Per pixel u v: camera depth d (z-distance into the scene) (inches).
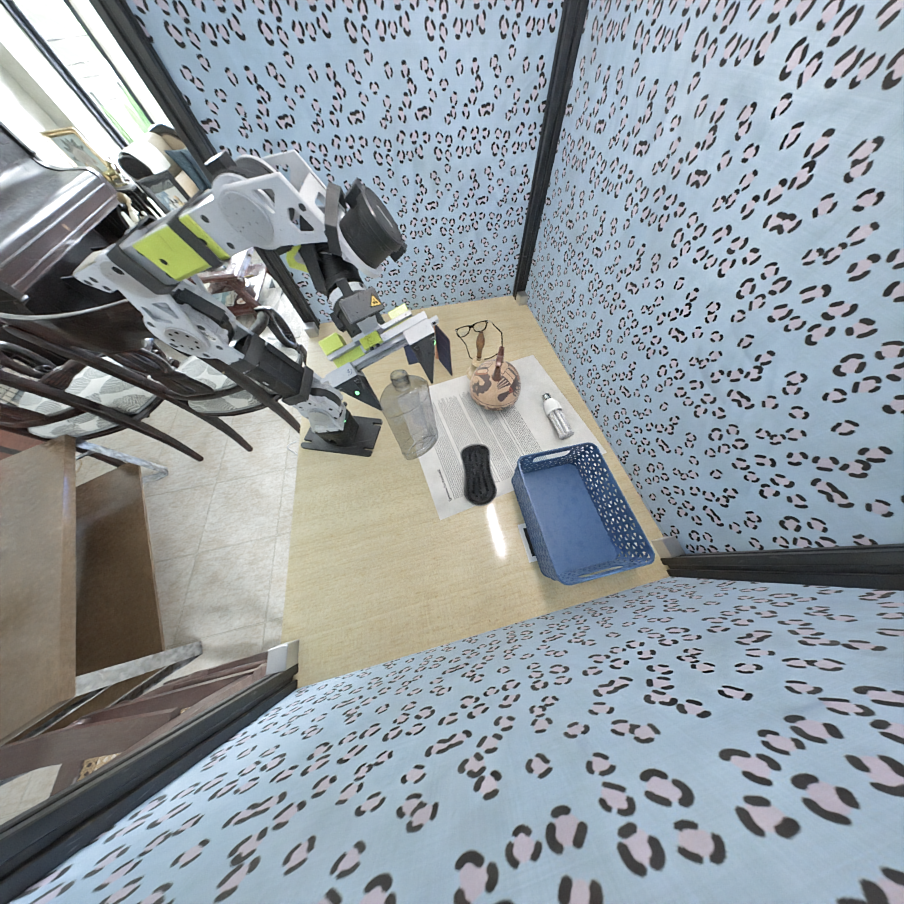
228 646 43.59
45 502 38.31
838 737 5.08
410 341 13.27
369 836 5.62
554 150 24.97
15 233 54.94
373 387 30.47
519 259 34.57
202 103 19.10
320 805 6.84
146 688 40.13
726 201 13.31
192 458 59.37
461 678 12.23
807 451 12.33
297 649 18.24
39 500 38.47
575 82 21.08
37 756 19.85
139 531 46.78
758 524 14.97
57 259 60.55
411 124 22.33
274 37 17.56
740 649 8.73
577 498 23.54
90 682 30.35
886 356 9.70
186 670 42.06
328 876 5.02
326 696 14.54
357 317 10.10
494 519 22.87
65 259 70.18
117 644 38.71
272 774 8.72
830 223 10.30
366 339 12.69
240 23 16.88
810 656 7.51
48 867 7.00
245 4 16.40
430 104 21.62
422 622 19.17
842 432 11.14
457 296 37.59
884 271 9.37
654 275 17.96
